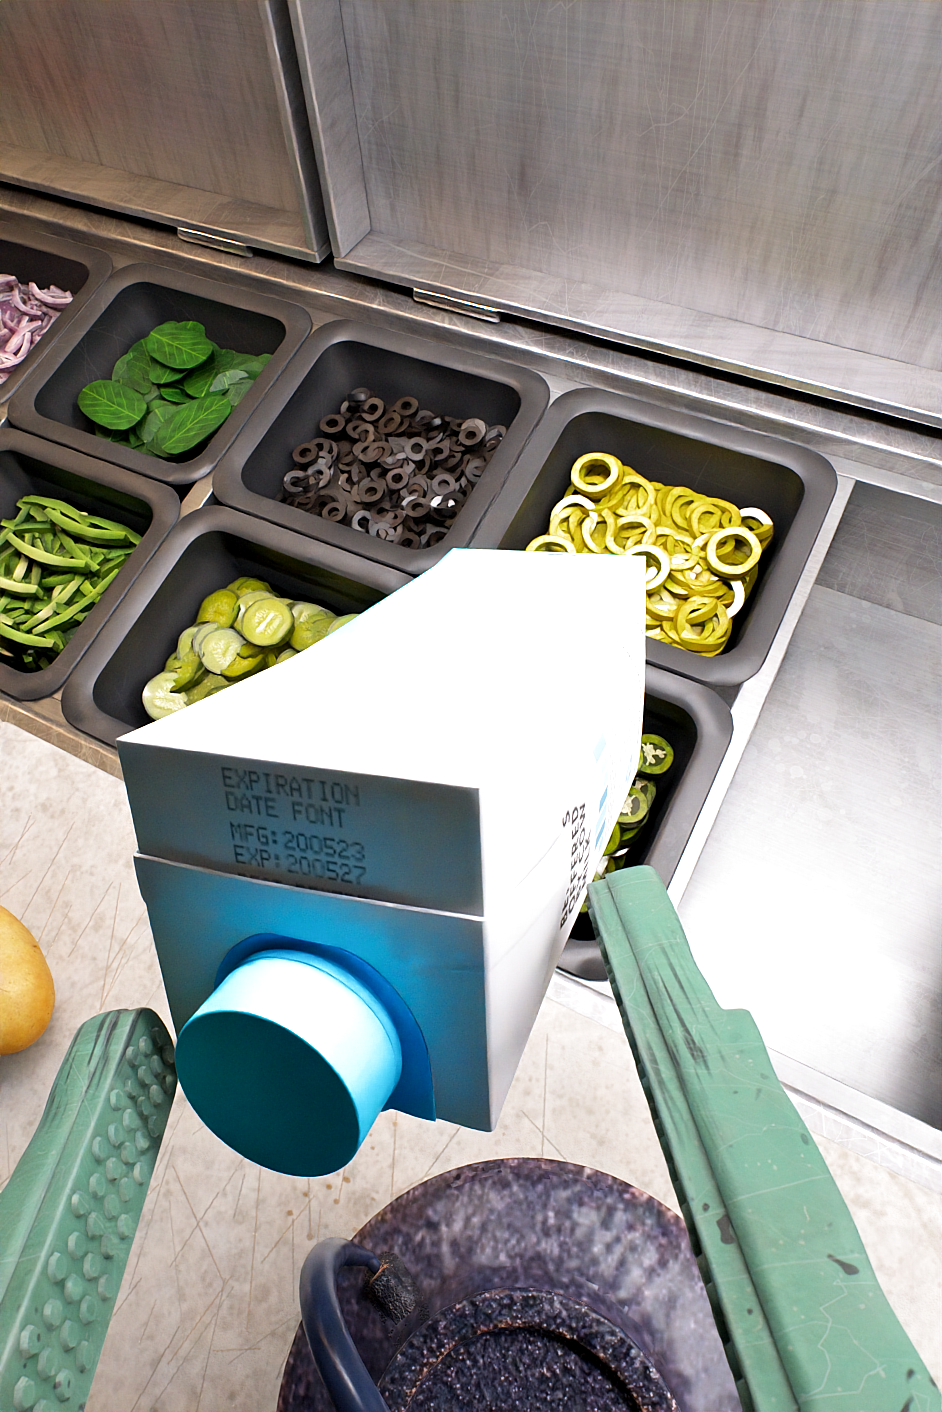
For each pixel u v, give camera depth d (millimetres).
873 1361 72
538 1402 244
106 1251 117
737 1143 92
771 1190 87
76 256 678
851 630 608
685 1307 260
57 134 676
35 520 632
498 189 539
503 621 163
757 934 539
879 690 588
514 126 505
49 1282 106
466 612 164
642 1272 264
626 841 471
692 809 442
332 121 529
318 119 519
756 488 540
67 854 449
